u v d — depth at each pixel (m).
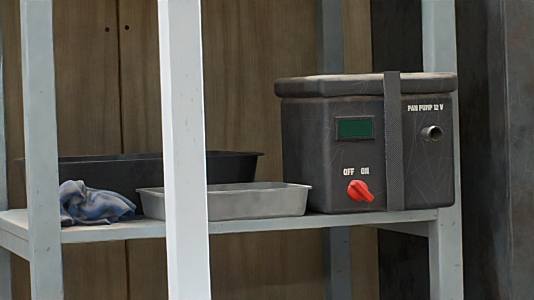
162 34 2.042
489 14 2.598
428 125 2.527
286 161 2.646
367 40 3.135
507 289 2.579
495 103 2.593
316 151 2.503
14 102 2.901
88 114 2.949
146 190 2.516
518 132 2.560
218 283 3.044
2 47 2.825
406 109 2.513
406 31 2.933
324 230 3.071
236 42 3.044
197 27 2.028
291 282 3.094
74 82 2.938
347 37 3.121
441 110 2.534
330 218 2.494
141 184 2.606
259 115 3.063
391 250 3.050
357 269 3.141
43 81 2.330
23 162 2.681
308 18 3.092
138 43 2.978
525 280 2.571
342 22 3.042
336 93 2.467
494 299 2.627
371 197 2.463
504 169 2.572
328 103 2.468
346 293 3.058
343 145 2.478
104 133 2.960
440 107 2.533
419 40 2.877
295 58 3.085
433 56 2.545
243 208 2.440
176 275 2.029
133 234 2.387
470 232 2.707
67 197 2.423
